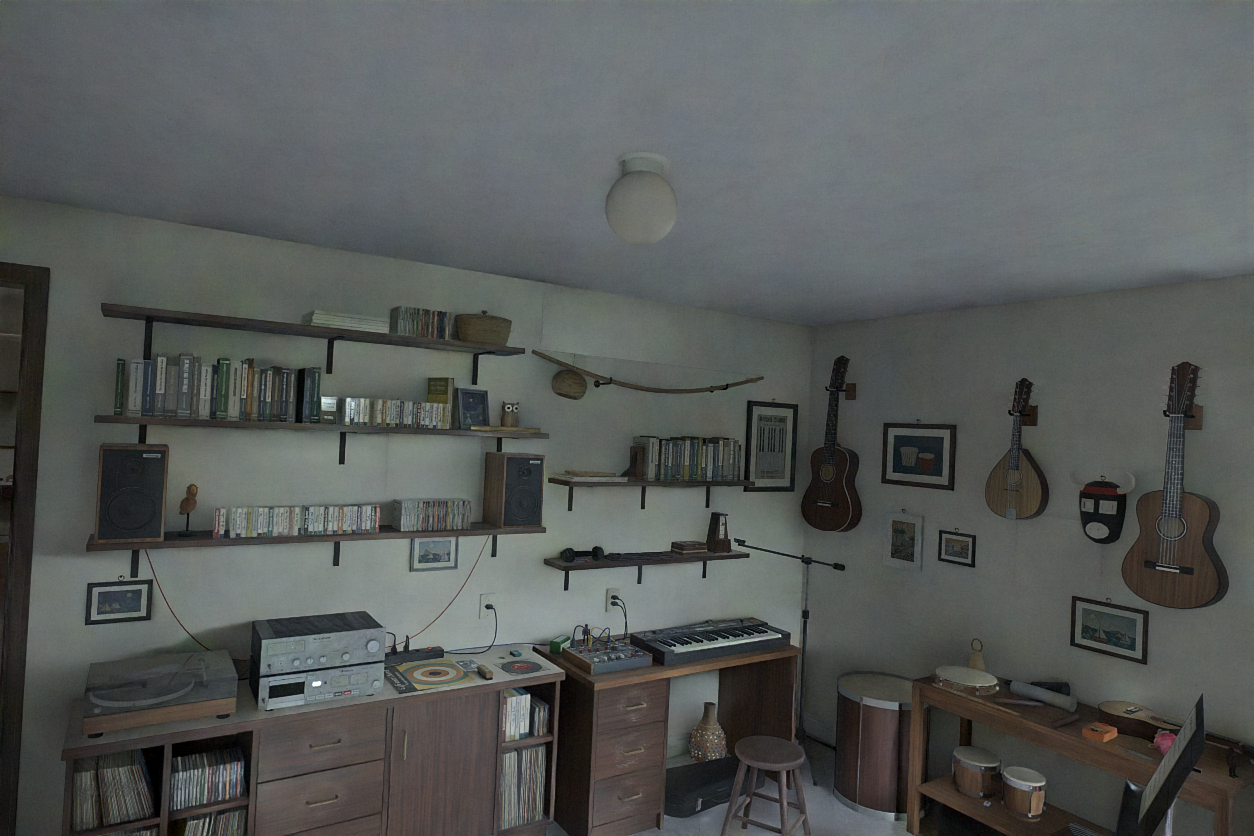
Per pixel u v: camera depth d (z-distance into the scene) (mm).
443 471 3428
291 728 2662
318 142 1937
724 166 1972
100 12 1345
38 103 1769
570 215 2499
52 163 2210
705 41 1346
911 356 4107
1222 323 2929
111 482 2538
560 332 3750
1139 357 3167
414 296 3348
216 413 2747
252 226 2852
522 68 1481
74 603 2690
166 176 2283
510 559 3614
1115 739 2867
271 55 1476
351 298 3200
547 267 3342
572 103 1631
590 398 3848
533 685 3415
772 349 4538
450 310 3439
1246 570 2827
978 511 3736
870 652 4236
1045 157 1809
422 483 3376
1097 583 3260
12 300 6061
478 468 3521
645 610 4048
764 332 4501
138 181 2348
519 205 2412
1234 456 2876
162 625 2838
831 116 1635
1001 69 1396
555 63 1454
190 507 2735
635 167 1916
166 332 2835
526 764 3198
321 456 3141
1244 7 1168
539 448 3693
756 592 4487
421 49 1424
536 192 2269
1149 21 1218
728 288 3629
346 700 2789
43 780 2647
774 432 4541
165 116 1812
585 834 3183
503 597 3596
